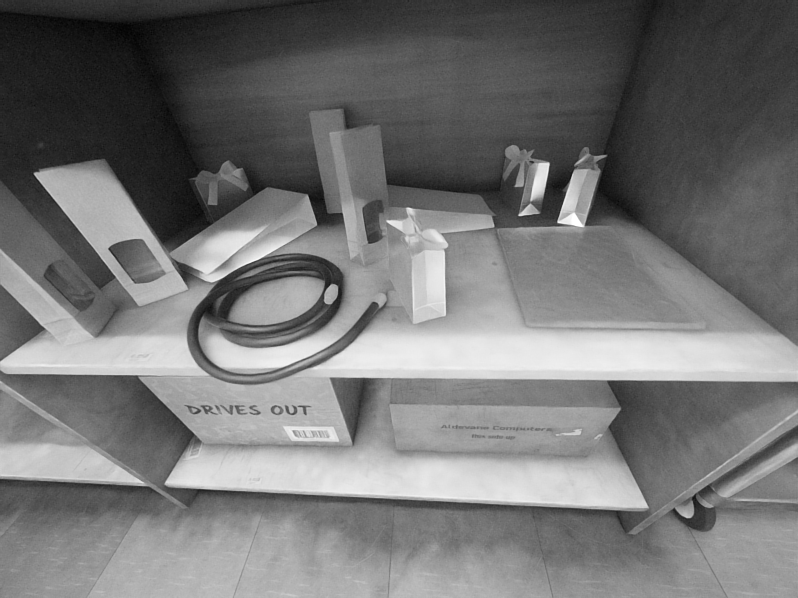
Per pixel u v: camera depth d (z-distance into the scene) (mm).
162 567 637
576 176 533
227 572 622
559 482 596
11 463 715
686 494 480
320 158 647
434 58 596
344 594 583
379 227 545
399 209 563
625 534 620
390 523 666
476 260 508
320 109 664
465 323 393
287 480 638
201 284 516
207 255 536
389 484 617
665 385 511
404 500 698
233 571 623
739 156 385
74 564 653
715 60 414
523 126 658
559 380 564
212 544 661
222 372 351
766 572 562
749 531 609
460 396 554
